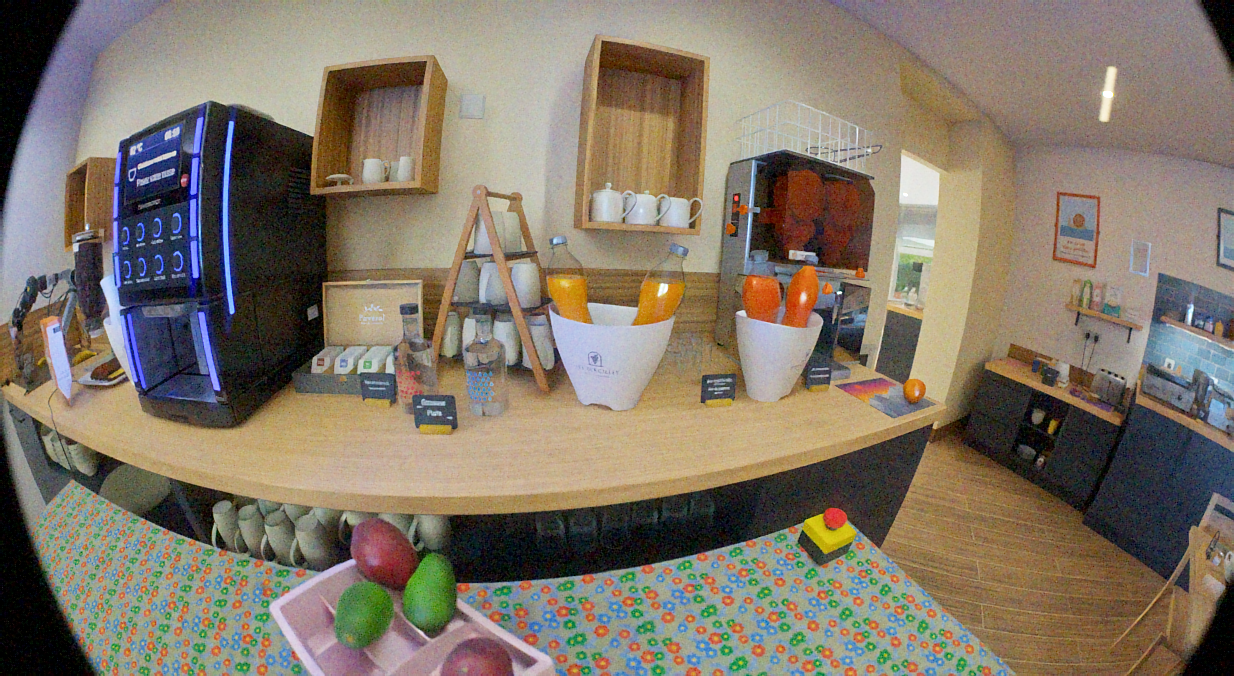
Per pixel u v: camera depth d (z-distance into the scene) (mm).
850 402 895
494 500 505
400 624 268
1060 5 447
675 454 657
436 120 883
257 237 552
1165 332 759
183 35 410
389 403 702
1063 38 593
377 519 301
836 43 1251
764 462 642
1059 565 835
